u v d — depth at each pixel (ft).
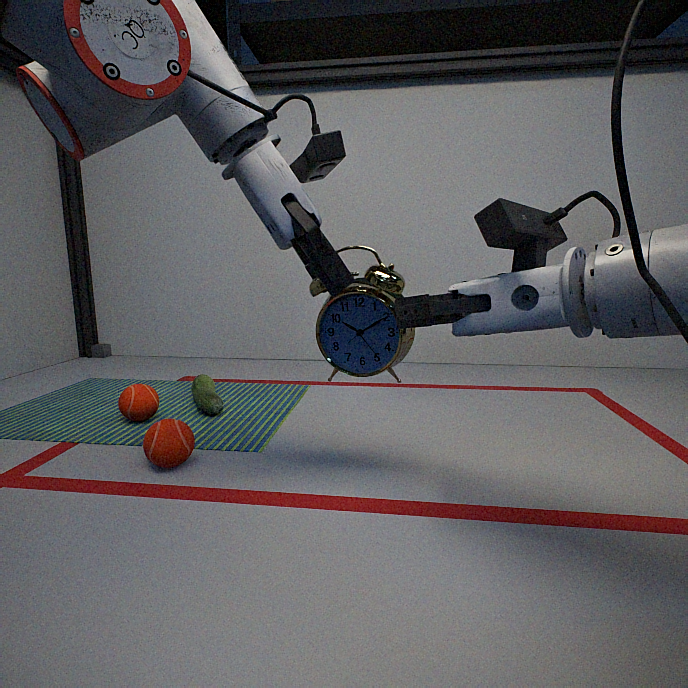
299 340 4.211
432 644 1.065
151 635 1.094
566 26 4.638
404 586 1.257
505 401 2.939
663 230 1.056
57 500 1.725
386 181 3.855
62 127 1.293
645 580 1.276
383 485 1.831
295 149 3.908
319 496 1.745
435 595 1.222
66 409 2.796
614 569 1.323
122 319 4.413
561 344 3.903
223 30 10.467
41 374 3.723
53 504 1.696
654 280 0.962
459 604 1.190
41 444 2.266
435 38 4.873
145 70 1.023
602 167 3.616
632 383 3.364
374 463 2.033
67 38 0.948
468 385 3.326
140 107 1.093
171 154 4.059
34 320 3.860
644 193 3.610
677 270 0.984
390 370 1.765
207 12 9.717
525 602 1.196
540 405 2.853
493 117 3.657
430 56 3.521
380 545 1.441
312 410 2.775
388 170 3.837
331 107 3.807
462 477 1.896
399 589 1.245
